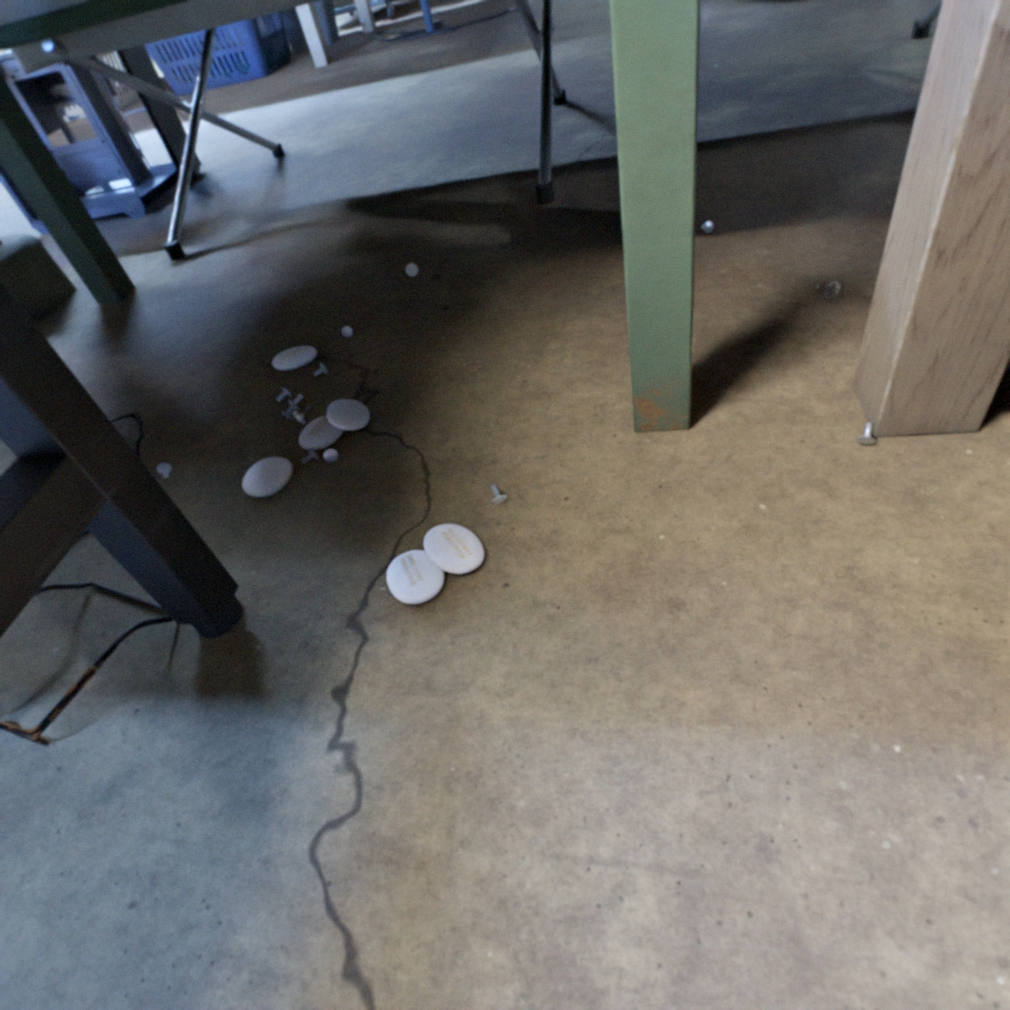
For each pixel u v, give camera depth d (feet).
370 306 3.255
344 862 1.376
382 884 1.330
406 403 2.567
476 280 3.222
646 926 1.189
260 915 1.335
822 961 1.105
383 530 2.075
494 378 2.567
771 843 1.243
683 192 1.589
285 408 2.725
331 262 3.776
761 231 2.987
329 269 3.707
